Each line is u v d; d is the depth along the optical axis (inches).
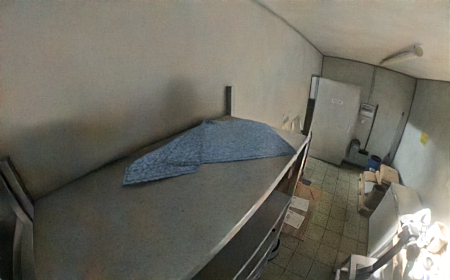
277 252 67.88
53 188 11.71
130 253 8.19
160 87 21.51
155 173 16.23
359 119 122.73
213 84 30.01
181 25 20.16
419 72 53.09
